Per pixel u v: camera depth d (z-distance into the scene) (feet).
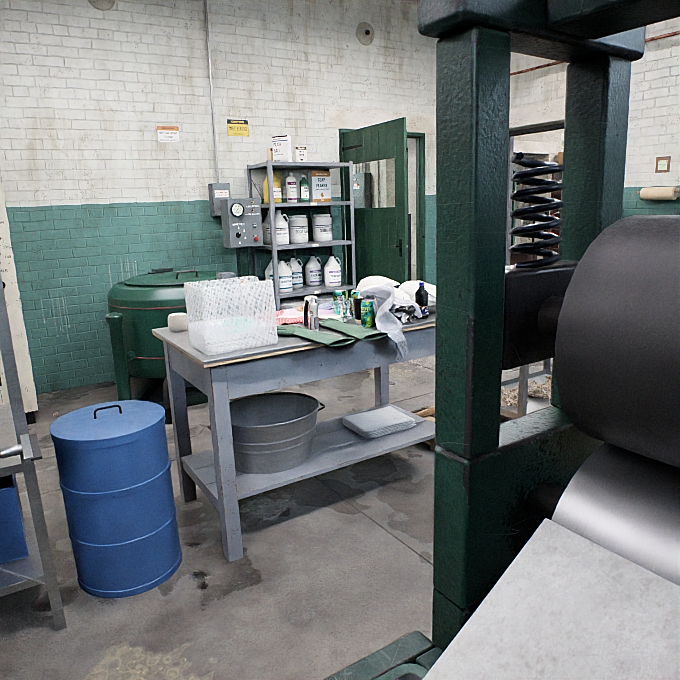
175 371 8.090
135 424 6.417
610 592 1.450
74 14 13.219
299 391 13.918
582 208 2.094
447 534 2.043
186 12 14.594
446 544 2.057
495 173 1.717
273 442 7.719
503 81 1.667
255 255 16.932
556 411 2.313
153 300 11.978
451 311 1.845
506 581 1.626
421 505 8.424
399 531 7.766
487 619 1.571
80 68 13.521
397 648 1.795
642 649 1.312
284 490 9.027
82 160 13.943
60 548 7.573
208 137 15.542
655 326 1.338
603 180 2.018
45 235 13.807
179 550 7.213
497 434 1.949
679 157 14.355
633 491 1.611
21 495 7.588
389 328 7.741
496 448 1.965
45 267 13.941
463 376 1.845
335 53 17.136
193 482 8.738
